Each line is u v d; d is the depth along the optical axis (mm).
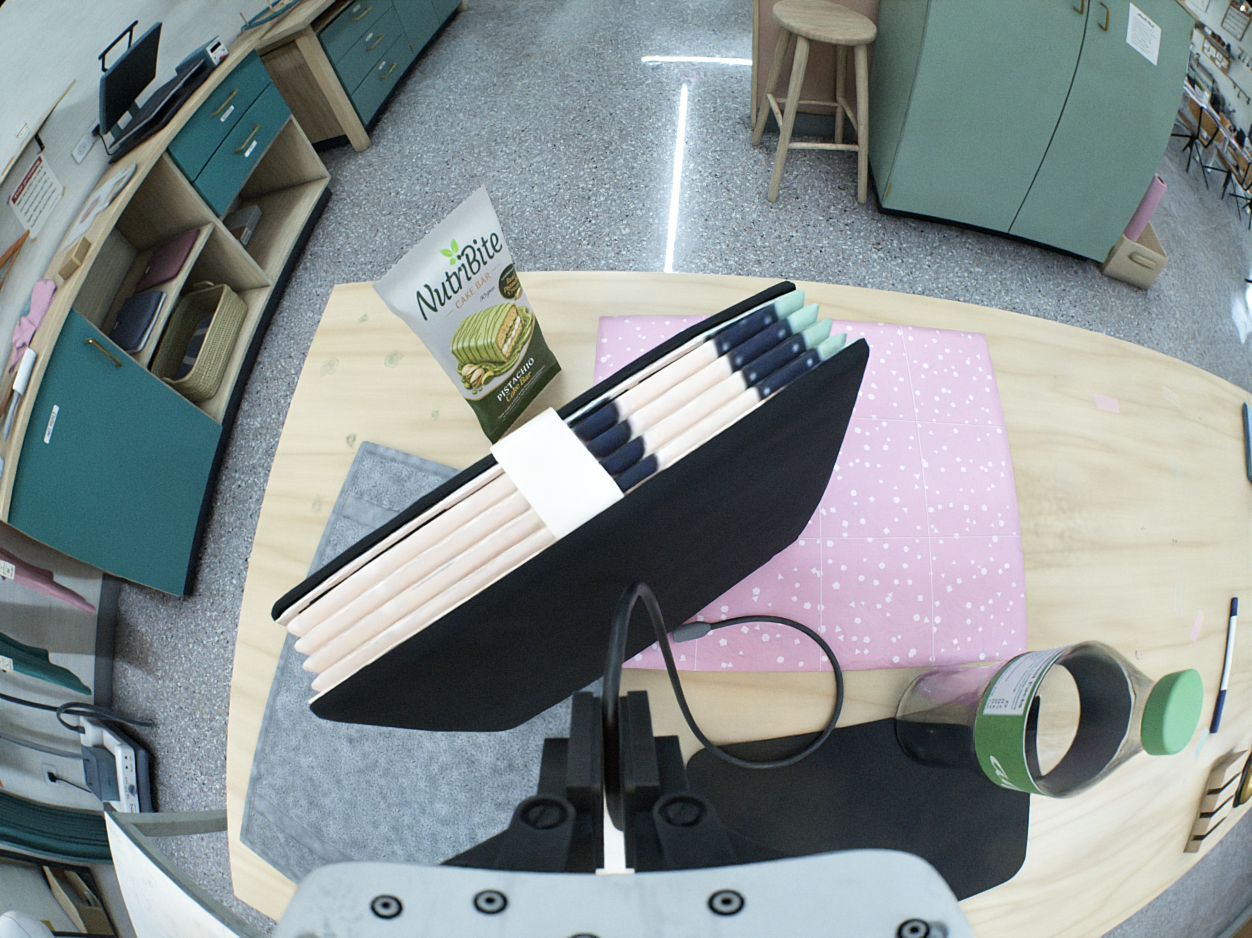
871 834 305
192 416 1355
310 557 415
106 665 1335
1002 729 186
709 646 364
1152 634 312
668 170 1725
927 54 946
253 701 380
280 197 1839
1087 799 280
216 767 1233
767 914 60
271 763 357
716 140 1761
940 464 385
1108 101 774
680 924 60
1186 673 101
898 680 341
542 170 1789
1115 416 377
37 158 594
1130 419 374
